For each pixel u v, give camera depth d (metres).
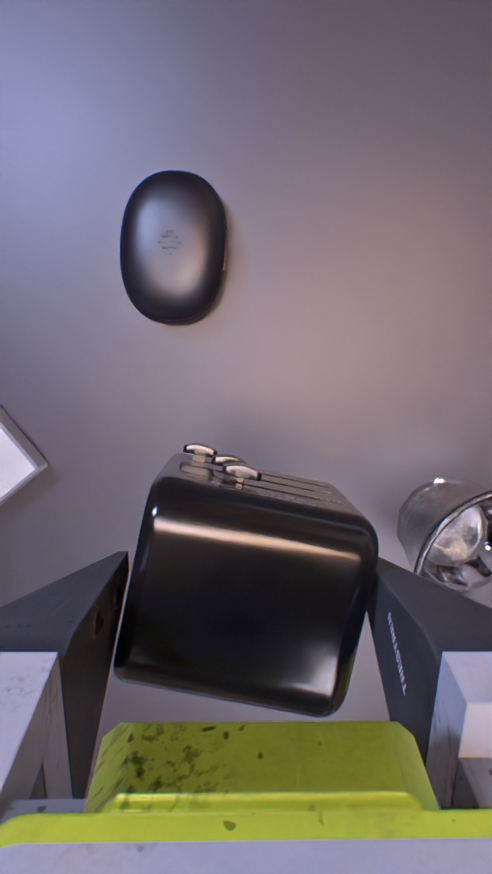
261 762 0.062
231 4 0.303
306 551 0.132
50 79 0.310
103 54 0.308
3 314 0.322
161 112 0.310
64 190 0.315
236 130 0.309
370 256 0.314
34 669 0.091
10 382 0.326
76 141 0.312
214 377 0.322
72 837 0.056
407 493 0.325
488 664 0.094
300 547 0.132
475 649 0.102
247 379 0.322
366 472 0.325
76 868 0.054
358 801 0.059
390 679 0.127
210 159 0.311
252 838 0.057
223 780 0.060
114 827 0.057
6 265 0.320
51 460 0.329
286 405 0.323
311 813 0.059
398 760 0.063
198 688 0.135
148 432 0.326
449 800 0.093
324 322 0.318
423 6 0.301
